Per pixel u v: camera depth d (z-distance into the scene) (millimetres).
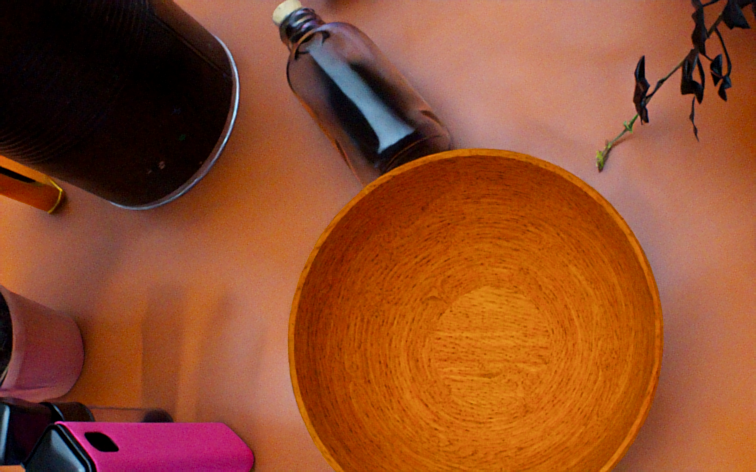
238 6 341
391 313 256
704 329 233
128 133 269
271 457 277
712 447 222
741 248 235
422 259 256
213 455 252
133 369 310
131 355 313
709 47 256
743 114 246
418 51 299
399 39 304
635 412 190
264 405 284
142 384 307
